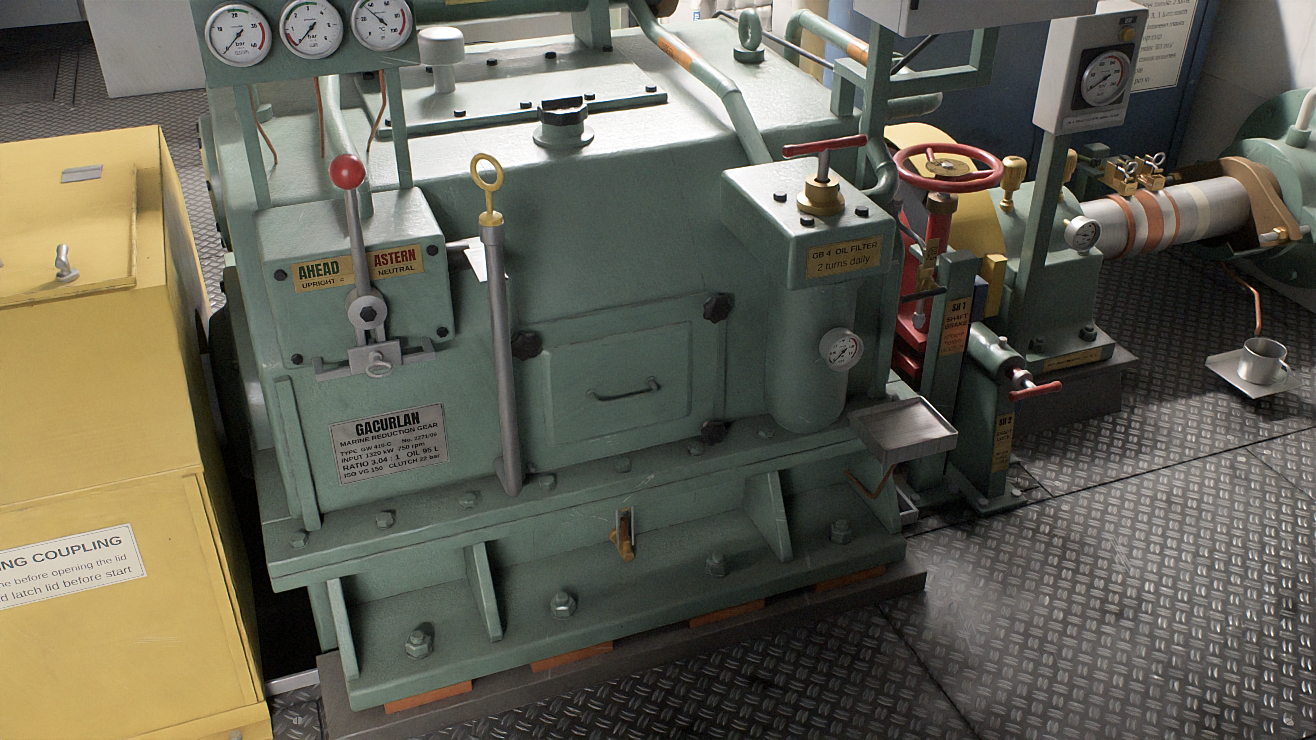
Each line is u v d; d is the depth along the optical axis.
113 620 1.684
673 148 1.856
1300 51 2.882
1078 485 2.399
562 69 2.110
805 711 1.902
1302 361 2.800
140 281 1.654
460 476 1.846
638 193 1.826
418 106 1.949
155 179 1.953
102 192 1.894
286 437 1.684
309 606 2.938
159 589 1.685
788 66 2.175
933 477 2.353
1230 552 2.228
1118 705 1.914
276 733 1.863
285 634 2.857
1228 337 2.893
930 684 1.951
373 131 1.743
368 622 1.903
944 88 1.849
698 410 1.937
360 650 1.852
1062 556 2.217
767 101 2.018
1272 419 2.598
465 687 1.865
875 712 1.900
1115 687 1.946
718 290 1.841
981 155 2.110
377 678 1.803
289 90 2.059
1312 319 2.968
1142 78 3.058
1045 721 1.886
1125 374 2.751
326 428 1.711
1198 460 2.471
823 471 2.174
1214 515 2.320
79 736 1.769
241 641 1.782
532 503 1.837
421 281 1.593
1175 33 3.020
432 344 1.703
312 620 2.897
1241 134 3.047
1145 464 2.459
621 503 1.905
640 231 1.815
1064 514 2.321
